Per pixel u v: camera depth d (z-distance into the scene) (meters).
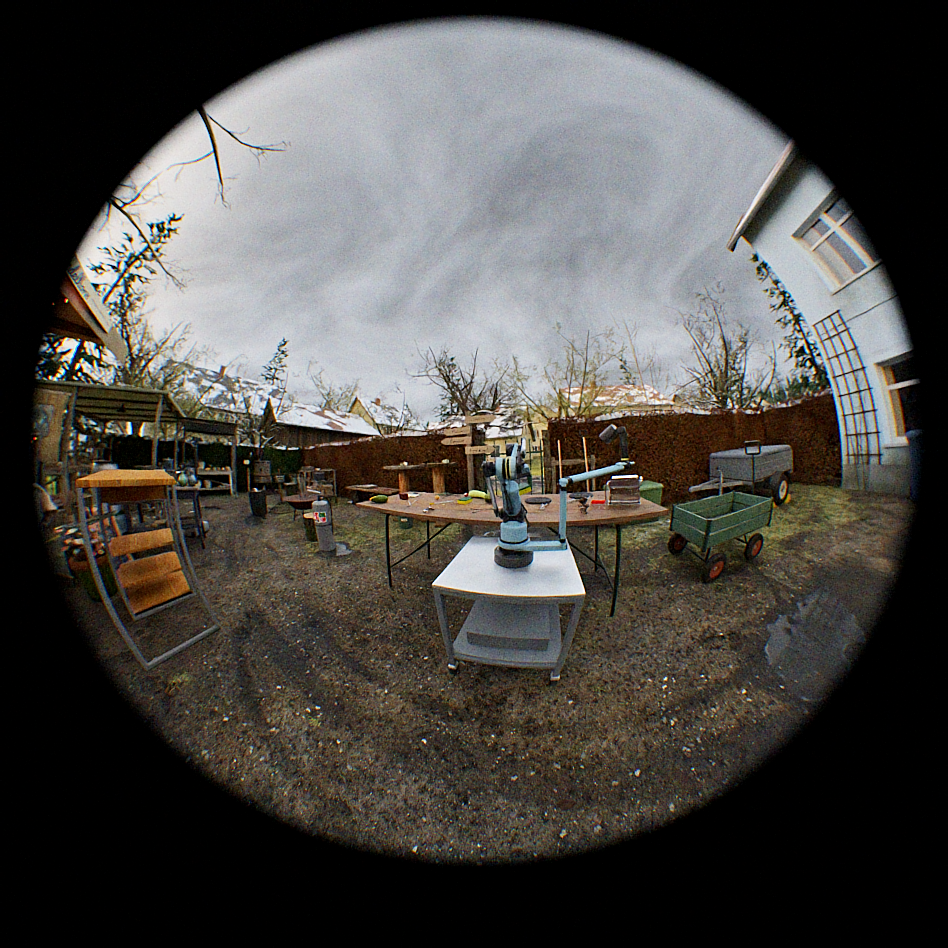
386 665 0.452
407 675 0.415
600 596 0.919
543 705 0.236
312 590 0.897
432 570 1.548
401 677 0.395
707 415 2.221
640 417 2.757
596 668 0.360
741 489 1.482
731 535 0.514
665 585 0.736
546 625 0.548
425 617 0.903
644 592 0.776
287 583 0.848
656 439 2.495
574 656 0.482
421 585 1.292
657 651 0.291
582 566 1.386
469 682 0.407
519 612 0.667
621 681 0.231
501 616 0.651
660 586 0.753
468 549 0.809
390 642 0.628
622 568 1.168
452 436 3.732
